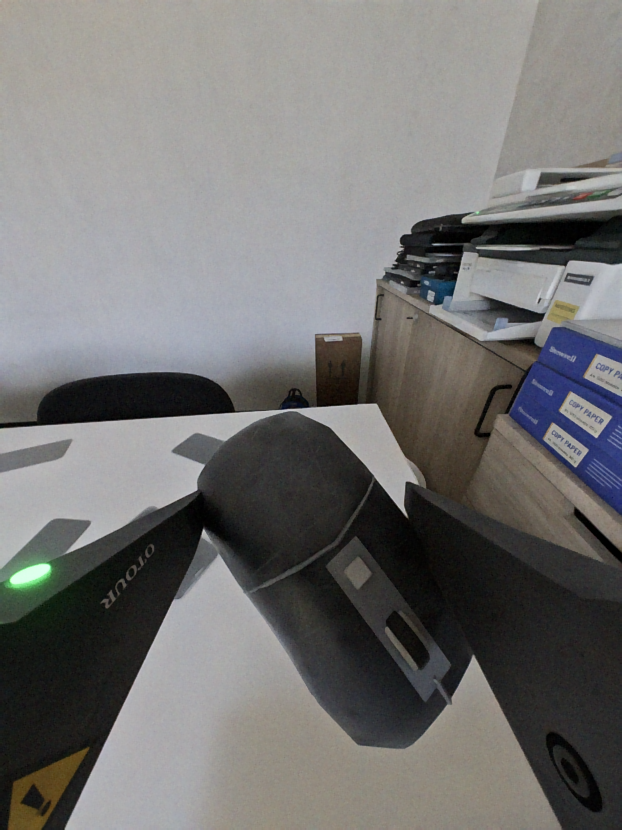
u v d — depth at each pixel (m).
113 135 1.079
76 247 1.290
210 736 0.203
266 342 1.613
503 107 1.088
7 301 1.408
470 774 0.184
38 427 0.565
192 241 1.304
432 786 0.181
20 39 0.922
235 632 0.259
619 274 0.372
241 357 1.659
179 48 0.959
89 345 1.567
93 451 0.494
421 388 0.963
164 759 0.194
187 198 1.209
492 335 0.505
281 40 0.962
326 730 0.204
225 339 1.590
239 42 0.959
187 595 0.287
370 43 0.976
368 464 0.447
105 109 1.036
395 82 1.036
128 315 1.483
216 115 1.064
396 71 1.019
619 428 0.286
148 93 1.019
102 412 0.627
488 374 0.603
